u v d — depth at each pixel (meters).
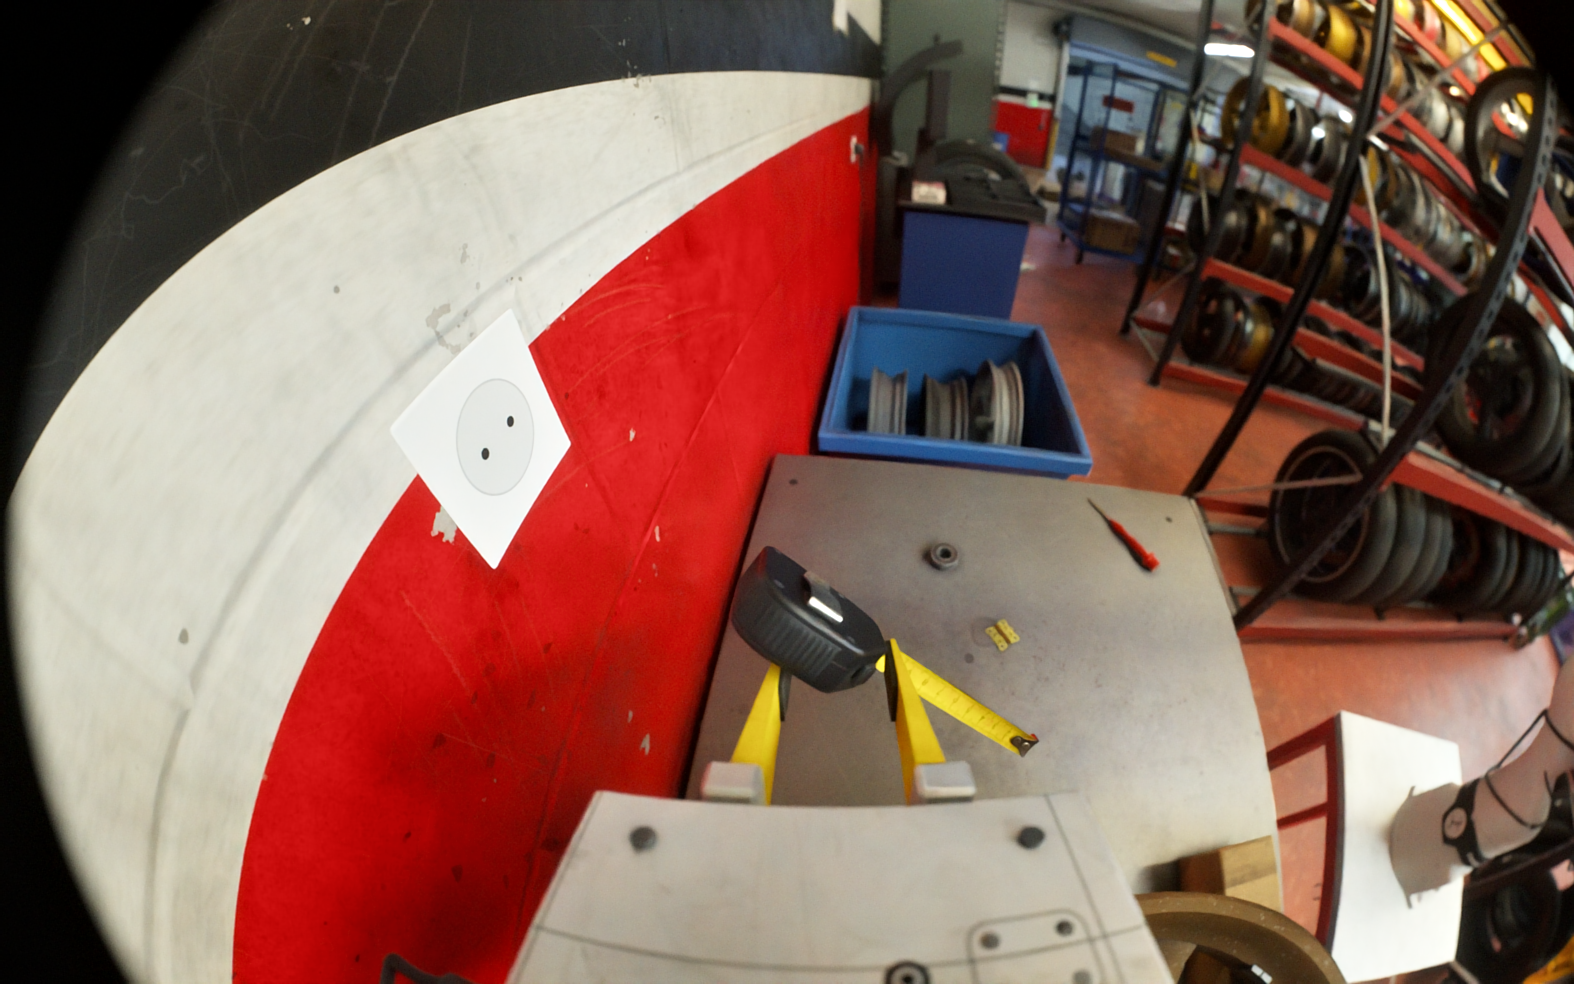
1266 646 1.336
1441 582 1.207
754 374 0.564
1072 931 0.070
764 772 0.131
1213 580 0.553
